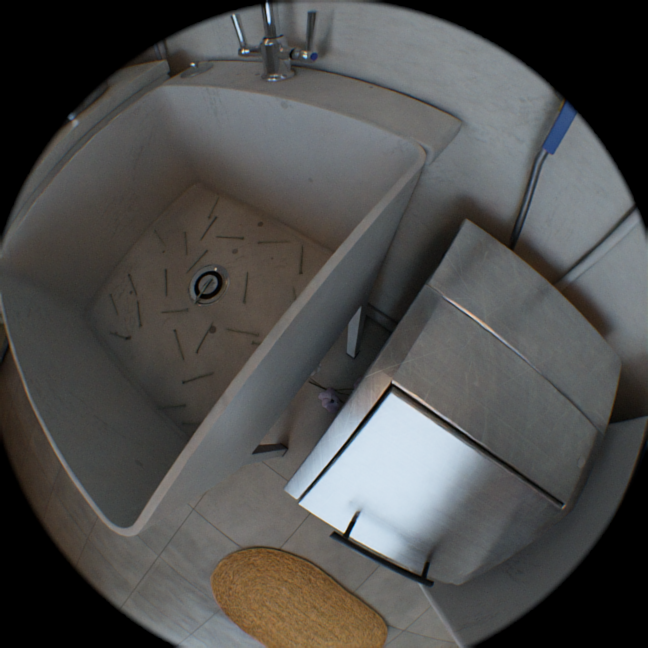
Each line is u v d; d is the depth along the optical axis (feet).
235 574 2.833
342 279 0.943
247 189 1.879
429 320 1.144
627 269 0.892
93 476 0.699
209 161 1.819
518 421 1.021
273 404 1.272
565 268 1.280
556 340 1.108
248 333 1.786
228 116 1.302
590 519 0.864
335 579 2.835
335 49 0.993
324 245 1.919
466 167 1.267
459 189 1.429
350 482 1.244
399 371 1.093
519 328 1.128
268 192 1.773
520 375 1.072
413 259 2.284
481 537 1.069
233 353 1.768
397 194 0.850
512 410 1.035
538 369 1.078
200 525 3.037
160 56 1.272
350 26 0.810
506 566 1.239
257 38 1.062
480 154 1.137
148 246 2.014
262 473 3.241
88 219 1.484
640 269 0.806
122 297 1.900
